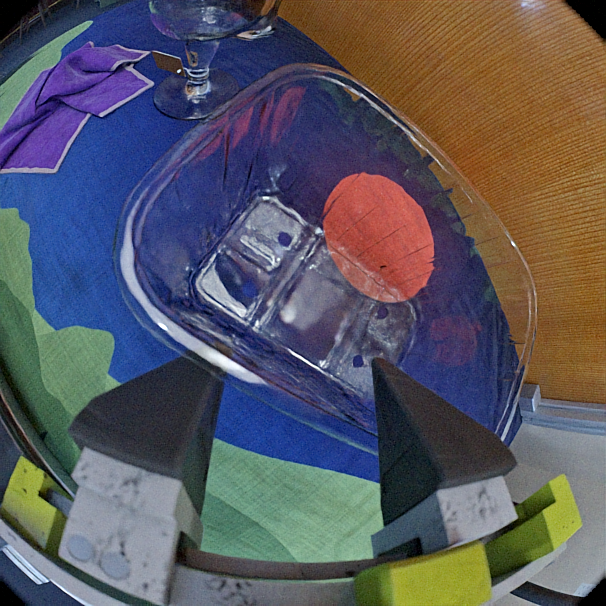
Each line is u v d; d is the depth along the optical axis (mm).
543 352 238
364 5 135
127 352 144
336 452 184
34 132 110
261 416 169
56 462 110
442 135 203
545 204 158
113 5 682
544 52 61
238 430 163
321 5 159
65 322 129
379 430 82
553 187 142
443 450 53
